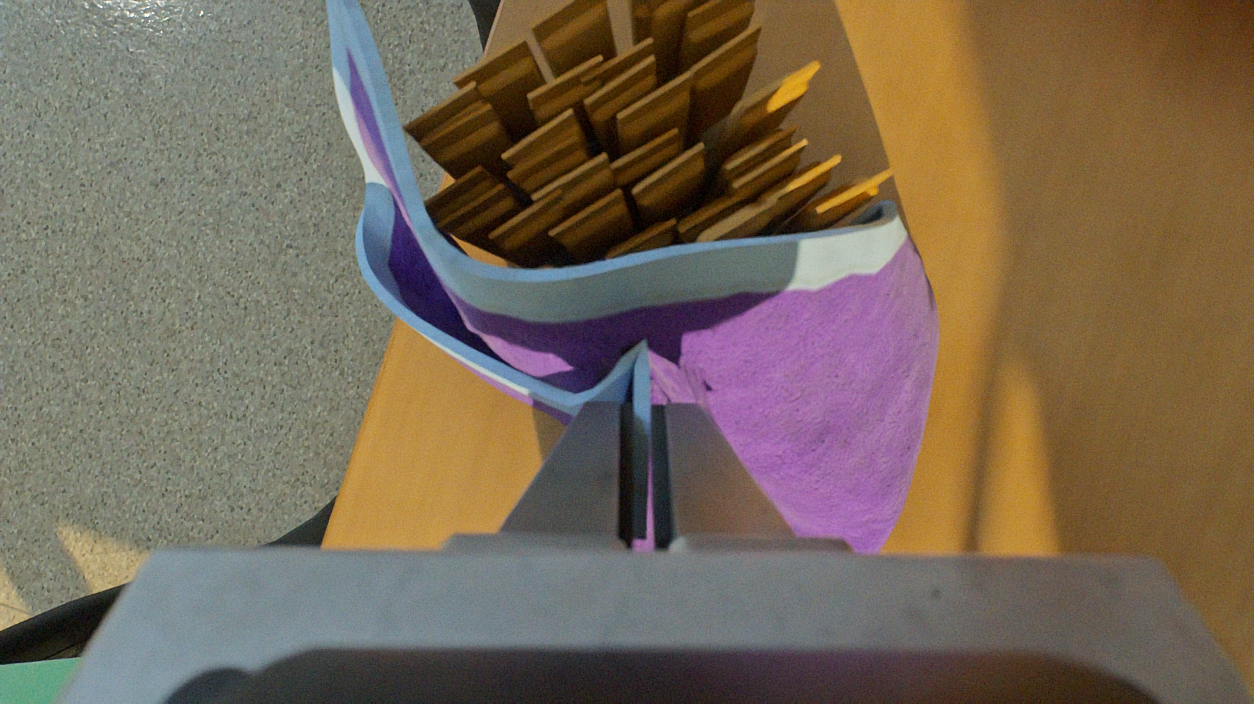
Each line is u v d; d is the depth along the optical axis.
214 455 0.959
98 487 0.963
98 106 0.952
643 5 0.123
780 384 0.133
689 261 0.109
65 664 0.215
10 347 0.961
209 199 0.952
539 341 0.112
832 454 0.156
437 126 0.122
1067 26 0.206
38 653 0.277
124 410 0.960
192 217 0.953
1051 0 0.206
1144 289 0.207
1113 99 0.206
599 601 0.050
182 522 0.962
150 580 0.051
